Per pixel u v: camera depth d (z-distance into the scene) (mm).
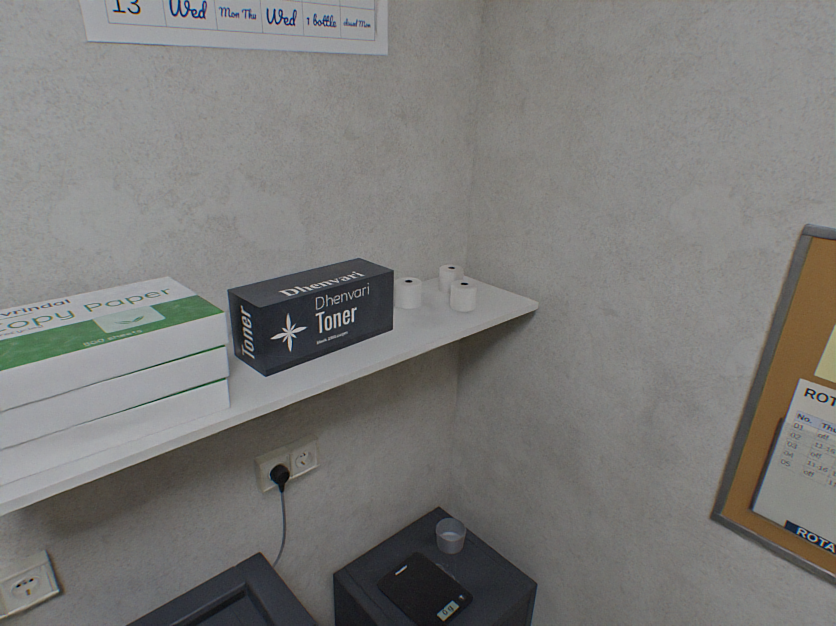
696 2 942
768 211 938
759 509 1056
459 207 1425
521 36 1211
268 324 909
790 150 893
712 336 1060
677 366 1128
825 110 847
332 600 1592
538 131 1238
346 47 1062
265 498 1294
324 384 930
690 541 1204
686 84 985
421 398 1571
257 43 947
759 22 883
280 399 877
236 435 1181
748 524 1085
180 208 951
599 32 1080
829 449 941
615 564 1377
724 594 1174
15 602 949
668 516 1230
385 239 1289
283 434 1269
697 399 1113
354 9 1048
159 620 983
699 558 1197
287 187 1076
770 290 965
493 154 1349
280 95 1007
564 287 1288
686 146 1011
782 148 901
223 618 1030
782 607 1087
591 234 1201
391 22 1115
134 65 838
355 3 1045
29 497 667
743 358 1027
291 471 1282
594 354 1271
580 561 1464
